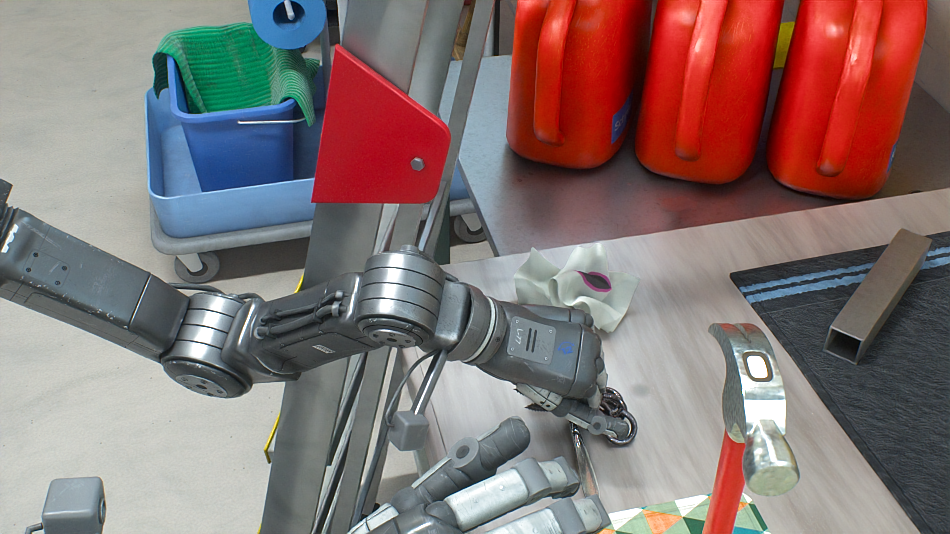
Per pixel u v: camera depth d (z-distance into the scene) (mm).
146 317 1037
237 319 1046
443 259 1973
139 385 2289
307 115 2363
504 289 1203
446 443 1033
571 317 948
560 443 1034
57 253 1005
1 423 2206
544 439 1038
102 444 2166
